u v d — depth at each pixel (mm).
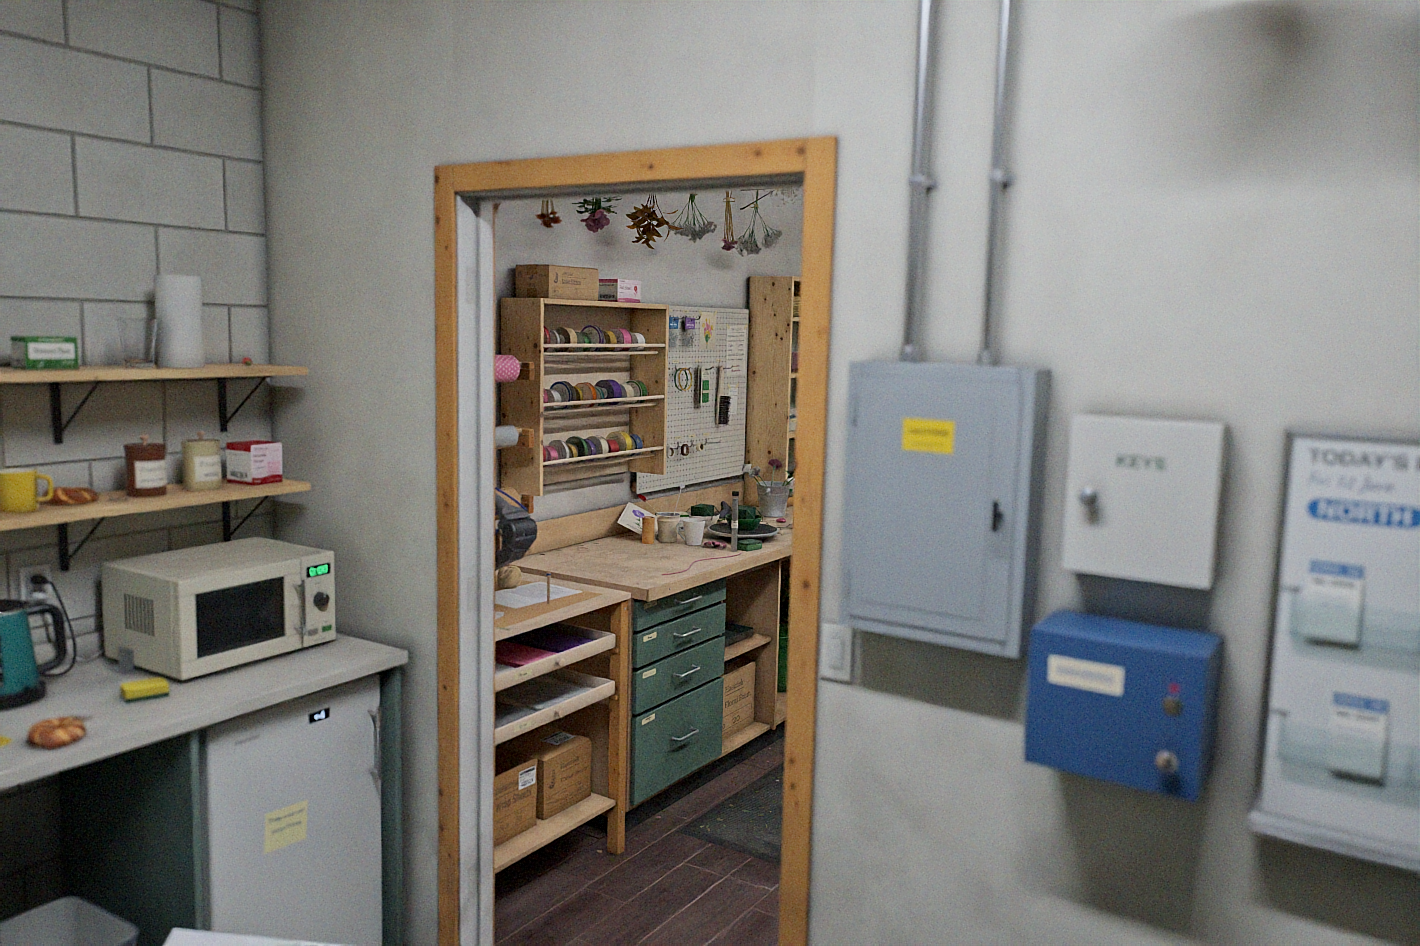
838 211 2217
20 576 2708
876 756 2286
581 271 4076
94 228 2786
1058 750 1912
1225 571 1895
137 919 2692
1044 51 1975
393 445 2981
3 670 2476
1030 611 2047
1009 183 2029
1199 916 1973
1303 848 1872
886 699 2262
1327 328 1780
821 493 2282
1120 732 1853
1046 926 2125
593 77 2510
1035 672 1921
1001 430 1981
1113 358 1960
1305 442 1799
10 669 2485
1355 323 1759
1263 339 1831
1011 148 2021
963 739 2180
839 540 2285
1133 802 2015
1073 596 2037
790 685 2364
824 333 2242
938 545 2064
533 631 3764
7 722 2403
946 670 2185
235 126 3079
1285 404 1822
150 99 2876
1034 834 2121
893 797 2274
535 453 3964
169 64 2910
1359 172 1738
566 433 4345
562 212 4237
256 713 2680
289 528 3253
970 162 2064
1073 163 1966
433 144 2797
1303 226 1785
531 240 4107
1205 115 1846
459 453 2850
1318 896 1867
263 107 3135
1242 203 1829
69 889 2855
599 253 4444
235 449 3027
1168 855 1991
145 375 2678
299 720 2784
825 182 2210
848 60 2176
